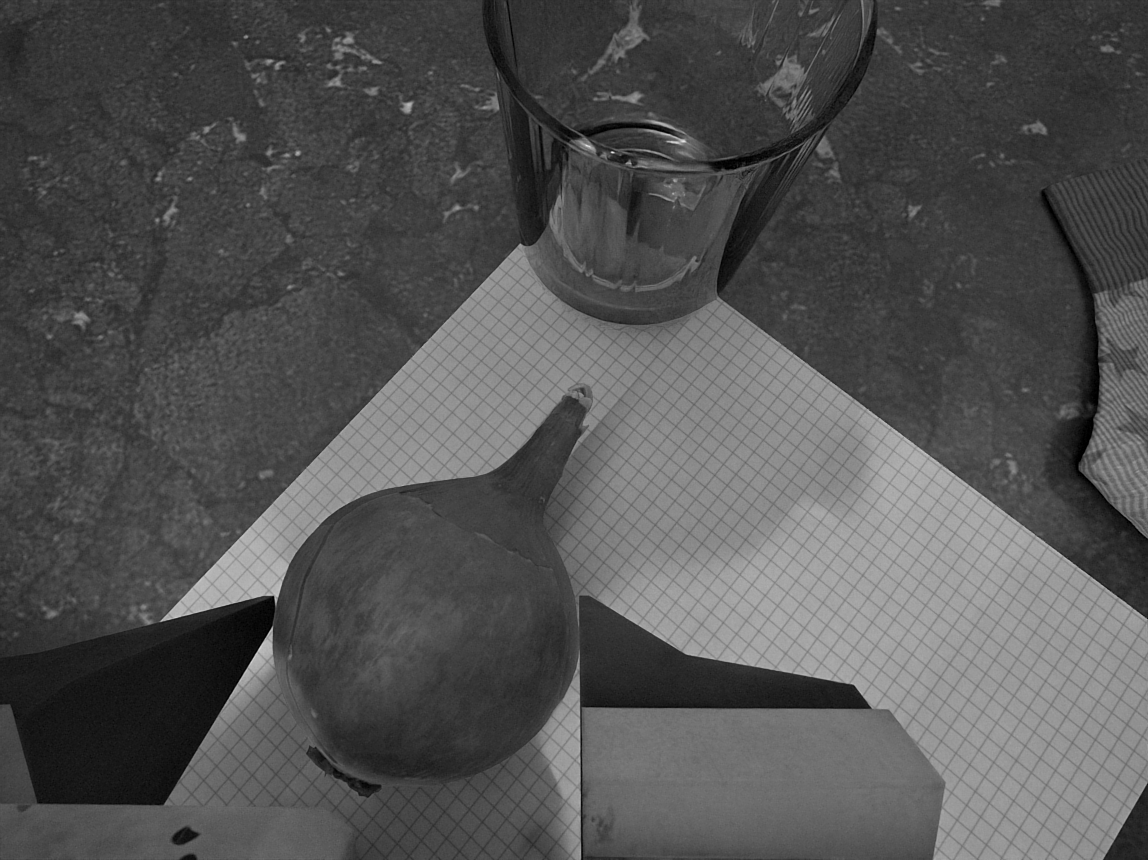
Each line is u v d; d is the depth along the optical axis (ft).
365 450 0.618
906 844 0.198
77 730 0.267
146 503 0.607
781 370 0.636
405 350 0.642
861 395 0.631
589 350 0.641
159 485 0.611
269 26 0.732
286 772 0.553
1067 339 0.644
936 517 0.602
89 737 0.274
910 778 0.193
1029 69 0.718
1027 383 0.634
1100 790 0.549
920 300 0.654
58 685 0.261
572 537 0.598
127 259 0.665
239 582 0.589
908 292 0.656
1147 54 0.722
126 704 0.296
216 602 0.585
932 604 0.584
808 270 0.662
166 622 0.365
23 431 0.623
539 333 0.645
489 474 0.473
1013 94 0.711
